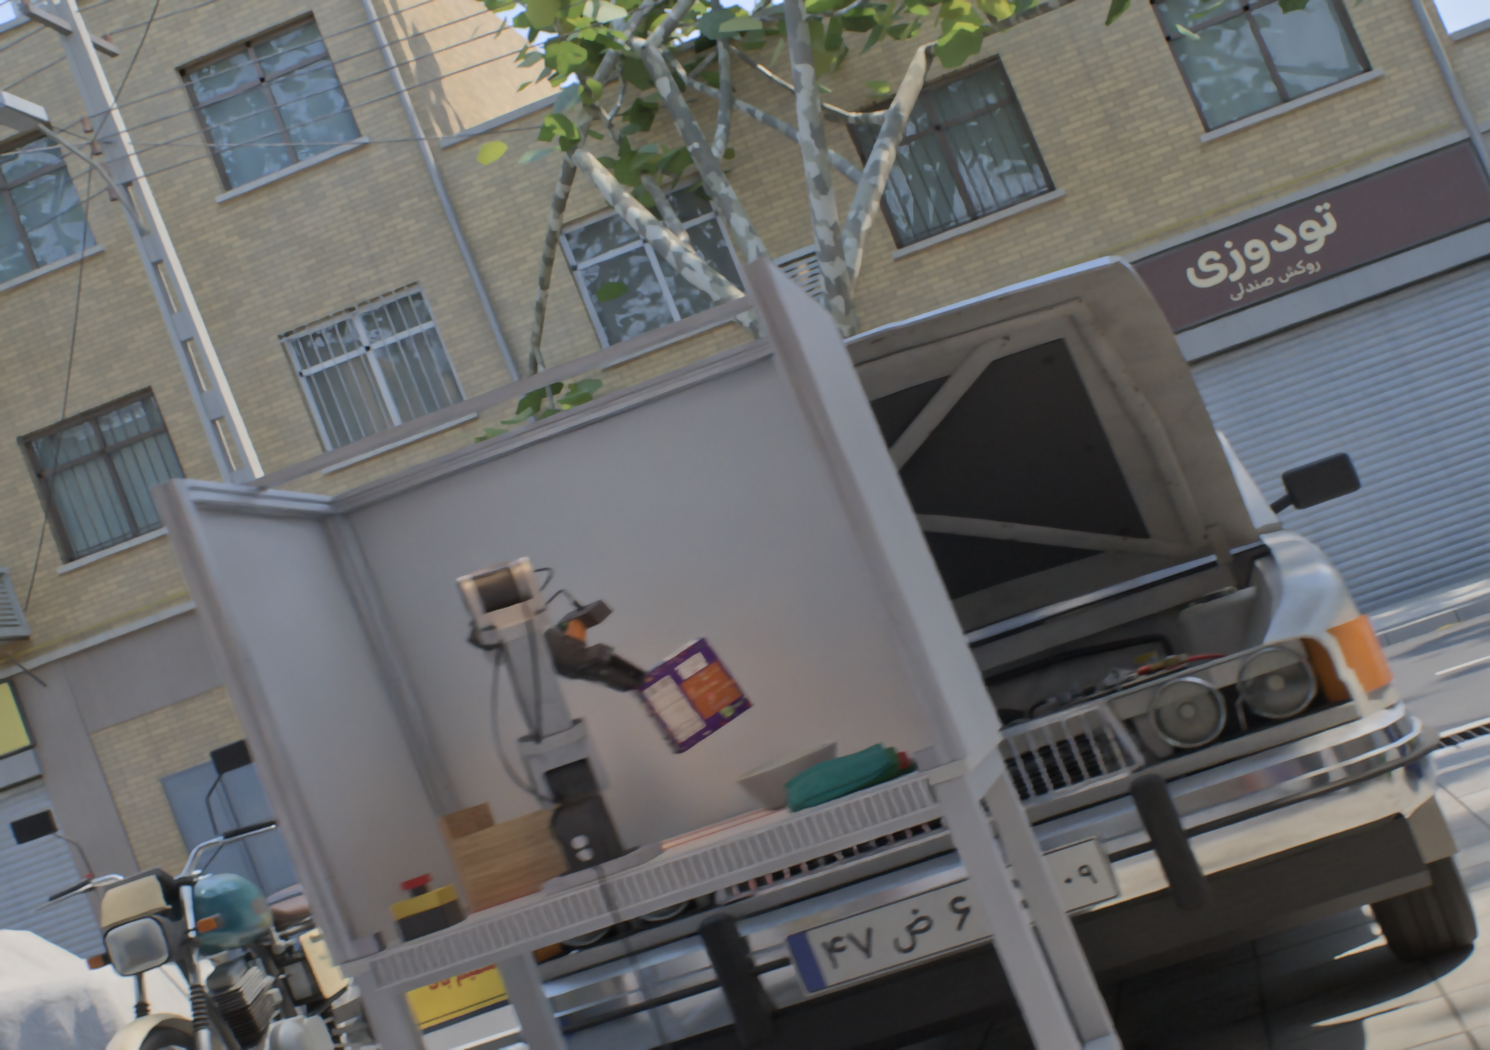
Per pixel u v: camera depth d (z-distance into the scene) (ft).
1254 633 12.613
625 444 11.127
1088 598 14.522
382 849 10.288
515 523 11.220
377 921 9.887
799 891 11.774
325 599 10.892
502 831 10.057
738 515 11.017
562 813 9.216
